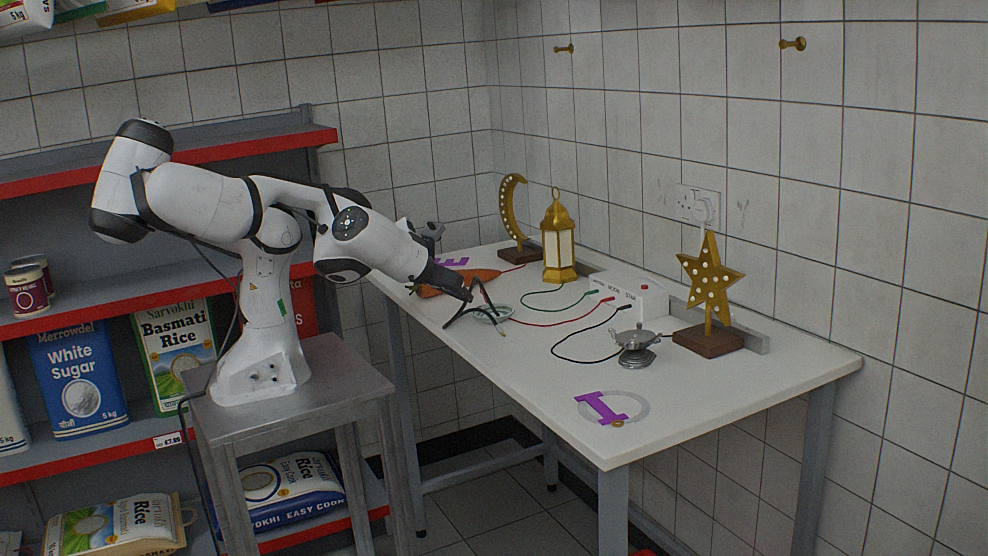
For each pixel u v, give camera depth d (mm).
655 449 1092
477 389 2757
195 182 1135
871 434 1307
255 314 1481
